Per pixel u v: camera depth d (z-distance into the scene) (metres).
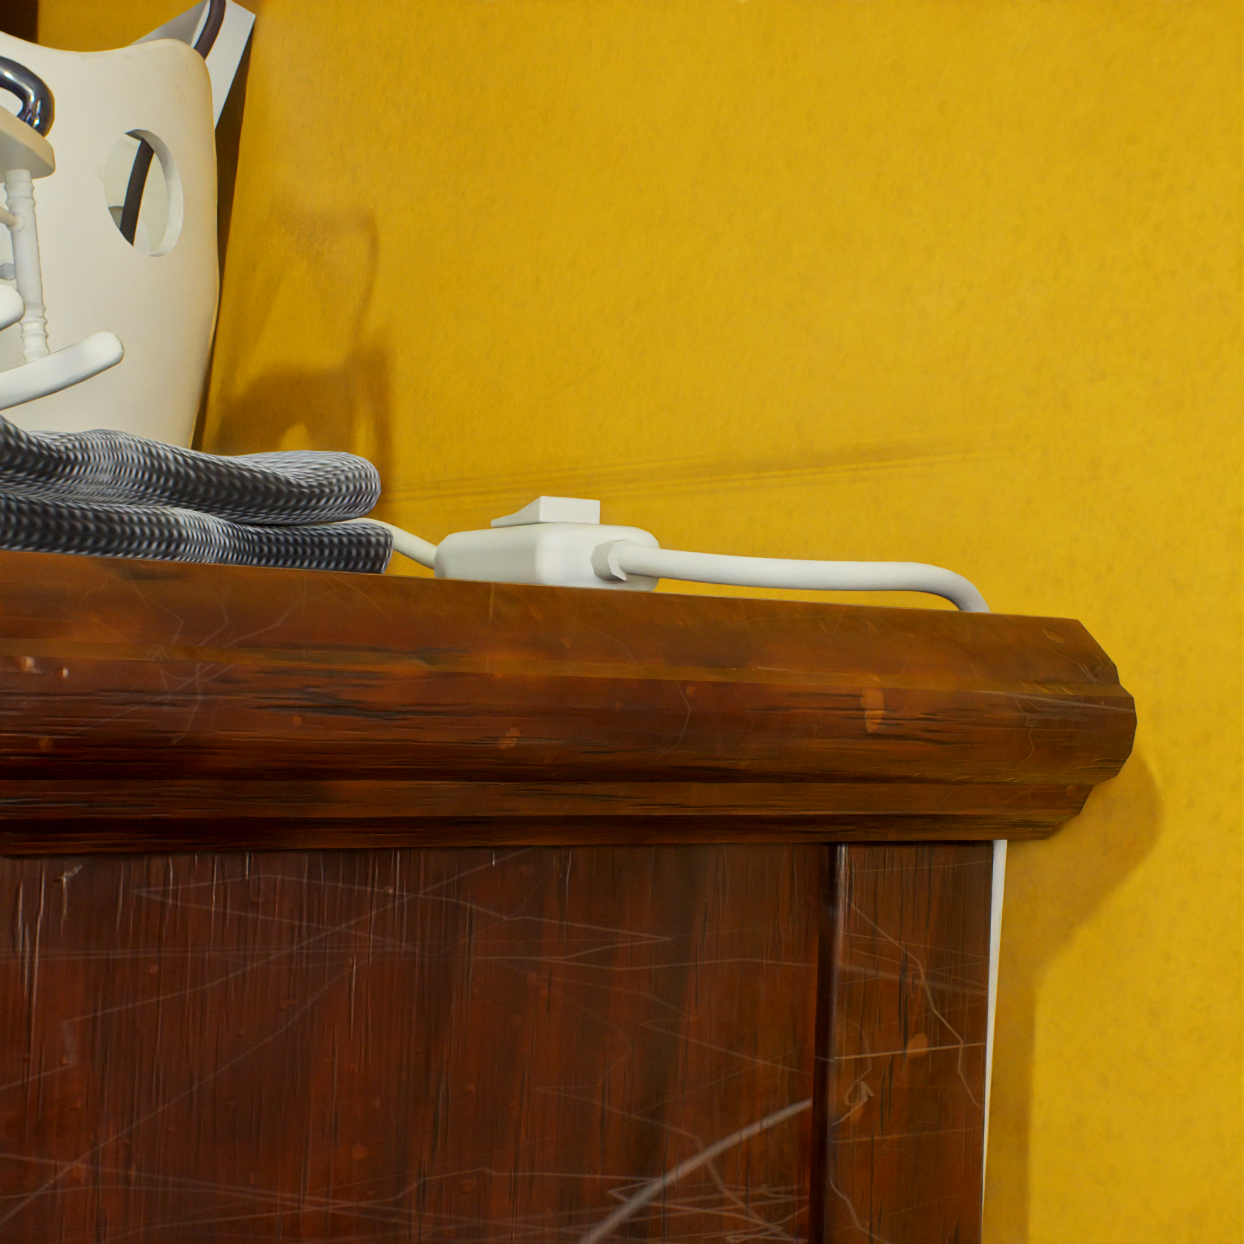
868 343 0.453
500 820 0.304
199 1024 0.297
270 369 0.710
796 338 0.474
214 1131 0.298
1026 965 0.407
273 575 0.283
